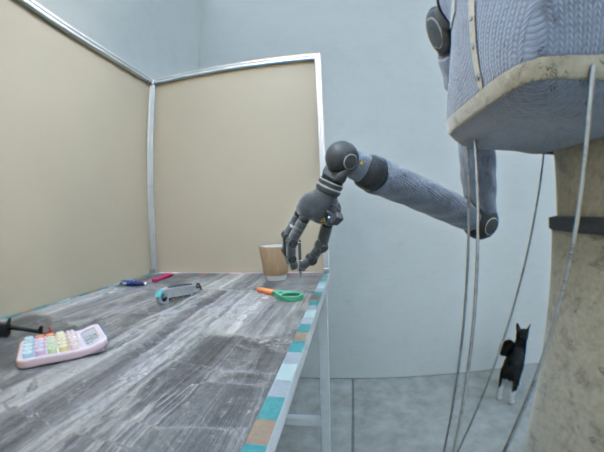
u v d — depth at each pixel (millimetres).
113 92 999
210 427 287
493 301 1809
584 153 306
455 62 523
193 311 711
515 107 384
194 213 1248
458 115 548
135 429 269
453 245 1825
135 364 422
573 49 293
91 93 886
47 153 729
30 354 371
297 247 1203
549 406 556
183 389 362
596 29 286
